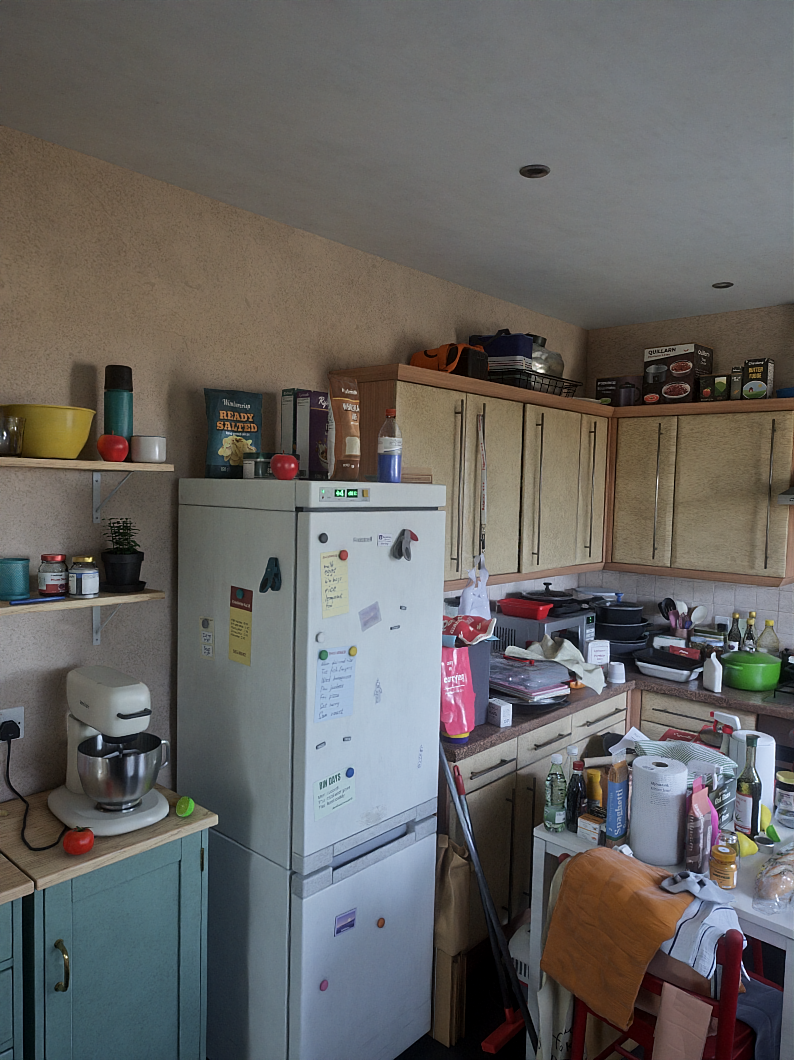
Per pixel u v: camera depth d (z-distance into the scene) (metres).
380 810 2.162
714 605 3.769
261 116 1.835
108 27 1.488
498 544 3.104
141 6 1.420
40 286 2.008
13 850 1.743
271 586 1.989
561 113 1.784
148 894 1.864
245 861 2.122
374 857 2.155
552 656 3.093
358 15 1.431
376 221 2.547
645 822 2.080
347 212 2.469
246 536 2.073
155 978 1.893
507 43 1.509
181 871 1.922
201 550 2.219
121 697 1.836
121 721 1.836
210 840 2.234
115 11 1.437
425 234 2.666
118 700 1.831
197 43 1.535
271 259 2.561
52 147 2.009
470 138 1.924
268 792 2.042
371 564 2.072
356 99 1.743
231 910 2.174
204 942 1.990
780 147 1.931
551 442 3.339
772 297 3.401
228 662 2.146
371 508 2.102
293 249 2.628
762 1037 1.886
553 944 1.908
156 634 2.326
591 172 2.111
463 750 2.472
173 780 2.402
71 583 1.942
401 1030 2.295
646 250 2.782
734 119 1.792
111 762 1.811
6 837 1.805
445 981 2.384
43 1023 1.681
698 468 3.492
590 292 3.393
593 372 4.175
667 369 3.636
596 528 3.725
